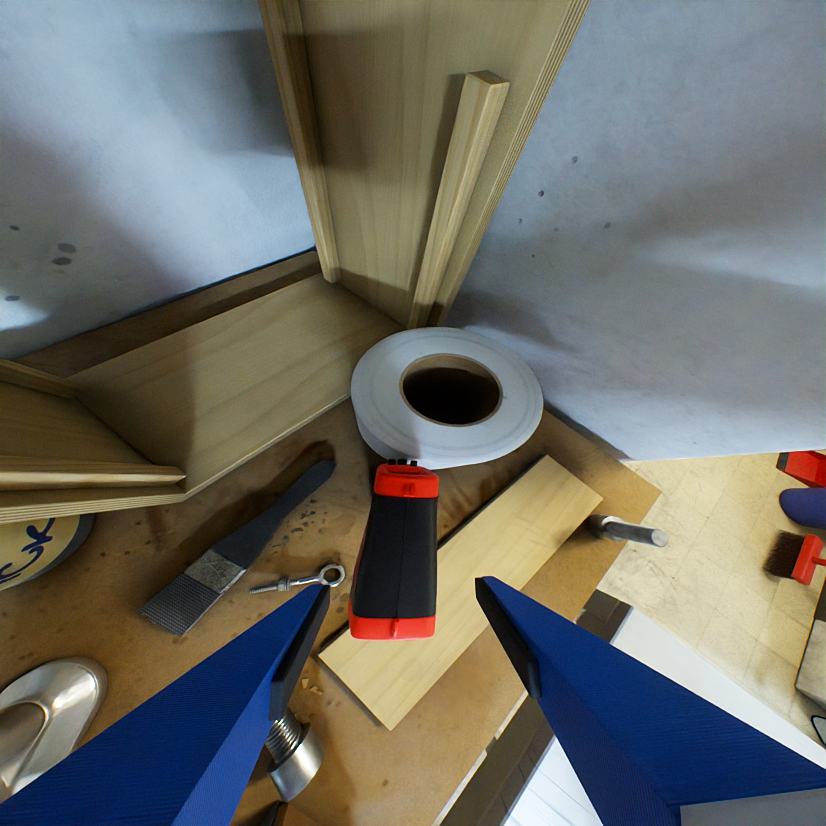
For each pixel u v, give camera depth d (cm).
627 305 21.3
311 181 21.9
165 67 19.2
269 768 17.5
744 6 10.4
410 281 26.3
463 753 20.7
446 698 21.8
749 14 10.5
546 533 27.2
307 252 39.6
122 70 18.2
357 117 17.0
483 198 16.3
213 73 20.7
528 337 30.1
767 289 15.9
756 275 15.7
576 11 9.9
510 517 27.3
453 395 30.1
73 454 17.8
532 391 22.1
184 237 28.4
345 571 23.8
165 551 22.7
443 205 16.7
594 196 17.4
